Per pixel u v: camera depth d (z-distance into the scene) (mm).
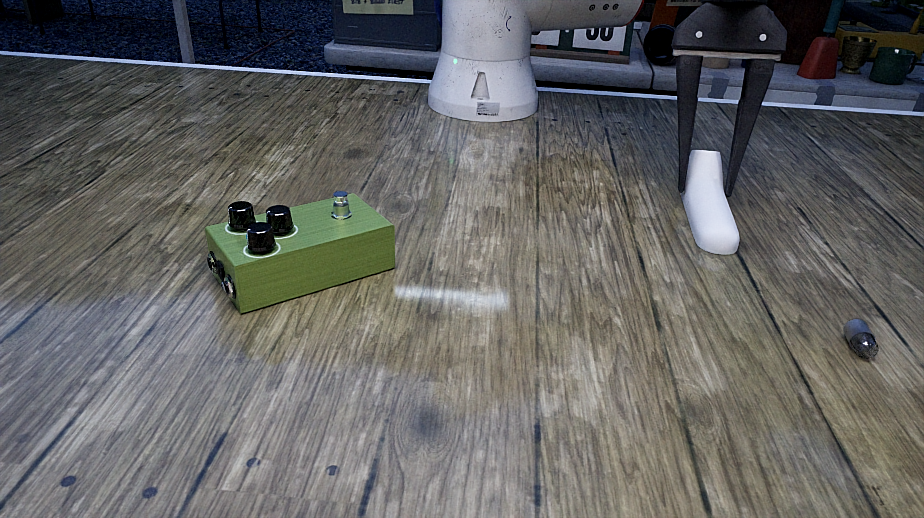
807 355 454
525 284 517
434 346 445
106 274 504
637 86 1802
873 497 350
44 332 440
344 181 672
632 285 522
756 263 561
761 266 557
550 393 409
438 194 654
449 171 705
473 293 503
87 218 580
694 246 583
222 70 1007
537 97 891
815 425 395
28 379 401
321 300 486
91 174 660
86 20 5486
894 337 476
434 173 699
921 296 526
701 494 347
